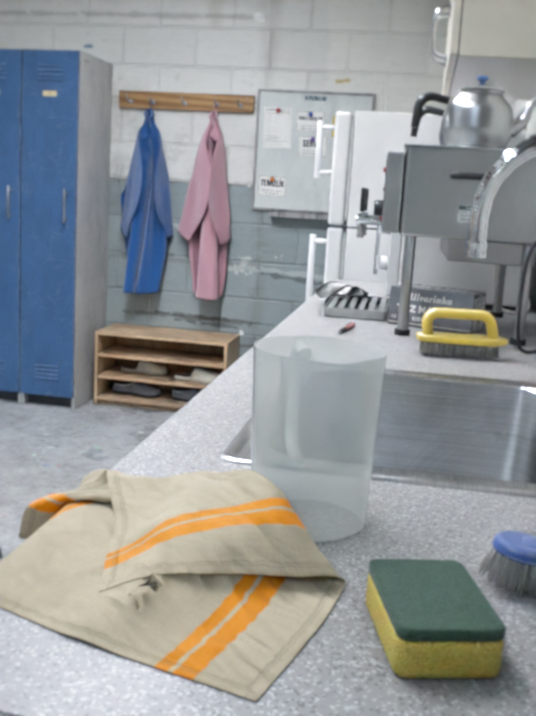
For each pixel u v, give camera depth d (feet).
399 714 1.451
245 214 14.604
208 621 1.717
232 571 1.829
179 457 2.770
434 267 7.194
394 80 13.747
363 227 6.224
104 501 2.296
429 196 5.283
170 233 14.723
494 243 5.367
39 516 2.339
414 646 1.545
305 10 13.788
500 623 1.578
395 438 4.285
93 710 1.409
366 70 13.794
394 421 4.275
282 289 14.734
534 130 8.663
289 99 14.065
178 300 15.111
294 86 14.051
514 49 5.880
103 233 14.862
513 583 1.987
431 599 1.660
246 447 2.896
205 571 1.813
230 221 14.678
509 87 7.401
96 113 14.013
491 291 7.145
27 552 1.970
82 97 13.382
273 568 1.866
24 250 13.871
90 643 1.617
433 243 7.158
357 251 8.944
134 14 14.303
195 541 1.888
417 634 1.540
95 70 13.786
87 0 14.401
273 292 14.772
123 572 1.844
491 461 4.213
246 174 14.470
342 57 13.823
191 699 1.459
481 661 1.563
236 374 4.062
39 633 1.640
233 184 14.553
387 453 4.301
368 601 1.805
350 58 13.804
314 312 6.344
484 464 4.221
